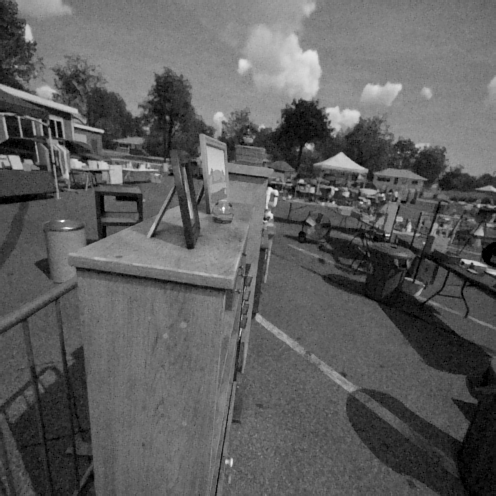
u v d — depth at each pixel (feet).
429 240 11.374
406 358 8.237
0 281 9.614
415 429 5.904
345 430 5.632
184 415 1.639
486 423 4.603
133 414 1.667
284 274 13.583
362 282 13.872
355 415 6.017
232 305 3.022
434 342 9.310
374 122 116.327
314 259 16.582
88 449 4.661
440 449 5.555
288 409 5.933
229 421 3.984
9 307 8.242
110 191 10.399
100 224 10.578
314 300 11.212
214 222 2.396
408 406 6.474
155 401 1.622
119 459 1.796
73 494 3.727
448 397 6.948
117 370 1.571
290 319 9.543
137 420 1.680
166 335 1.470
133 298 1.415
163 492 1.862
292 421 5.664
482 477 4.580
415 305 11.999
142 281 1.380
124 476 1.842
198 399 1.592
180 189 1.493
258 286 8.777
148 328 1.465
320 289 12.363
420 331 9.889
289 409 5.937
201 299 1.385
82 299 1.440
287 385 6.590
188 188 1.817
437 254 10.838
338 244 21.052
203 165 2.580
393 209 15.387
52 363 6.374
